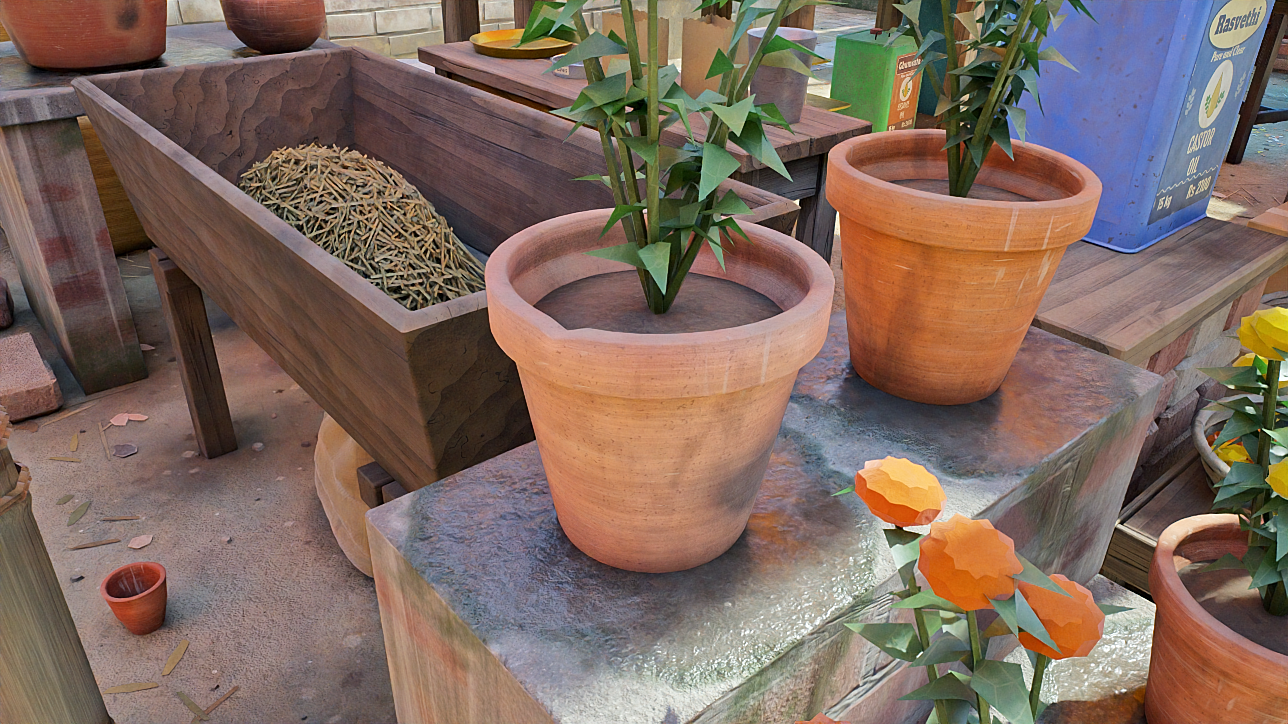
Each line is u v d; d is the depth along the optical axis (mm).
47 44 1558
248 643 1195
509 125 1250
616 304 555
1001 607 382
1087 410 742
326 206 1169
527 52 1691
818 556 583
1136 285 1083
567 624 528
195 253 1185
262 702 1114
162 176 1118
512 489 637
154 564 1213
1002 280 670
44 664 791
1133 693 772
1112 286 1079
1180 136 1117
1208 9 1031
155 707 1104
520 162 1243
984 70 662
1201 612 640
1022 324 712
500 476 650
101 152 2149
